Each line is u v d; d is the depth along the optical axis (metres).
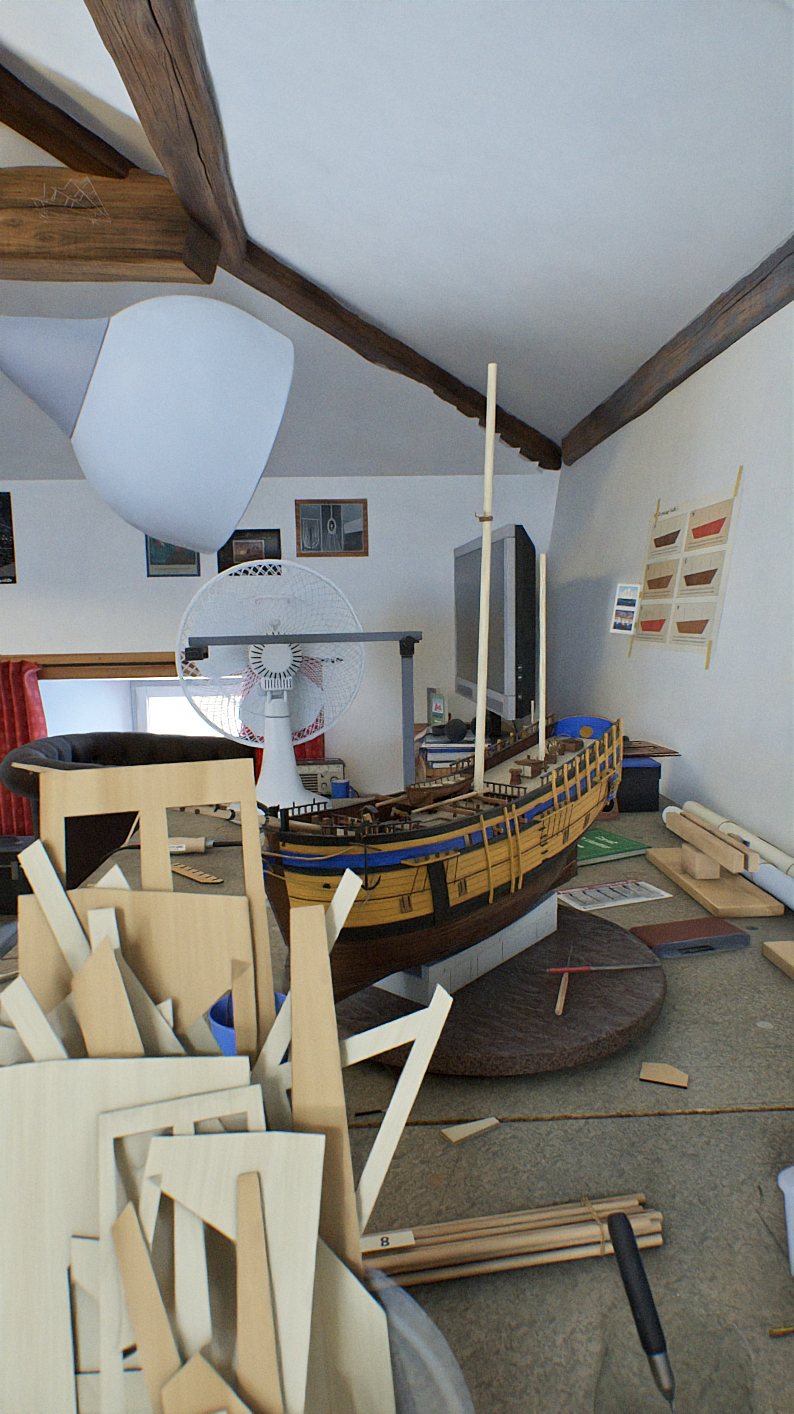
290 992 0.404
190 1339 0.312
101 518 3.655
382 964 0.786
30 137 2.000
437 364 3.032
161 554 3.669
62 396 0.441
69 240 2.120
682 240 1.784
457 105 1.535
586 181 1.664
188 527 0.467
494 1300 0.531
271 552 3.687
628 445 2.716
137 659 3.706
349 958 0.764
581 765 1.035
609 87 1.383
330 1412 0.345
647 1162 0.662
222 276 2.529
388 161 1.782
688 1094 0.753
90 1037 0.365
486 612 0.952
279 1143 0.357
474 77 1.447
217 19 1.474
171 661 3.659
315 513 3.676
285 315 2.698
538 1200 0.621
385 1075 0.793
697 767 1.867
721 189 1.574
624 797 1.809
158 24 1.410
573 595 3.191
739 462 1.850
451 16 1.319
